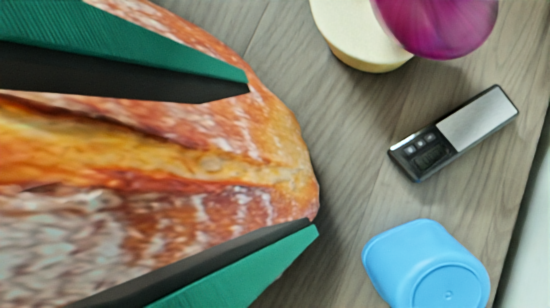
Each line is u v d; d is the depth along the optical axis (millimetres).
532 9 321
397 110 260
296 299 226
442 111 277
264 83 222
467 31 195
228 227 156
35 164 109
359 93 248
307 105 233
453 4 180
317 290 232
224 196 150
